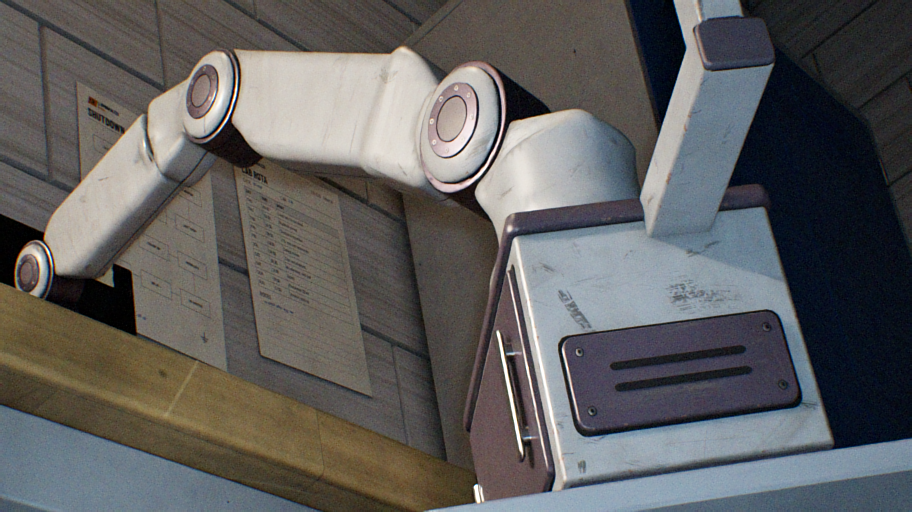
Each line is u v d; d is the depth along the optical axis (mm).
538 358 868
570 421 850
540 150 999
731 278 906
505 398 899
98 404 848
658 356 872
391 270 2363
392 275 2359
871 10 4024
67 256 1381
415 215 2421
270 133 1223
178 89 1323
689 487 670
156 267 1944
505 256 914
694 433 857
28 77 1906
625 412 854
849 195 2698
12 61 1896
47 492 826
